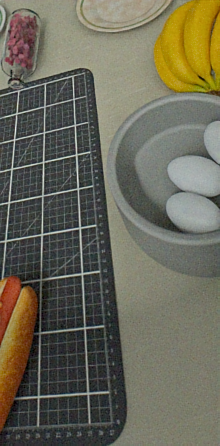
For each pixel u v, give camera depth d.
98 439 0.351
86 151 0.565
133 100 0.602
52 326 0.426
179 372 0.365
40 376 0.399
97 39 0.729
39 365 0.406
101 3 0.795
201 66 0.526
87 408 0.369
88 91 0.644
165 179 0.479
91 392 0.376
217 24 0.530
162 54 0.580
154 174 0.488
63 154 0.576
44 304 0.444
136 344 0.391
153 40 0.675
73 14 0.810
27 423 0.377
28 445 0.366
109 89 0.634
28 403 0.387
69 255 0.472
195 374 0.360
